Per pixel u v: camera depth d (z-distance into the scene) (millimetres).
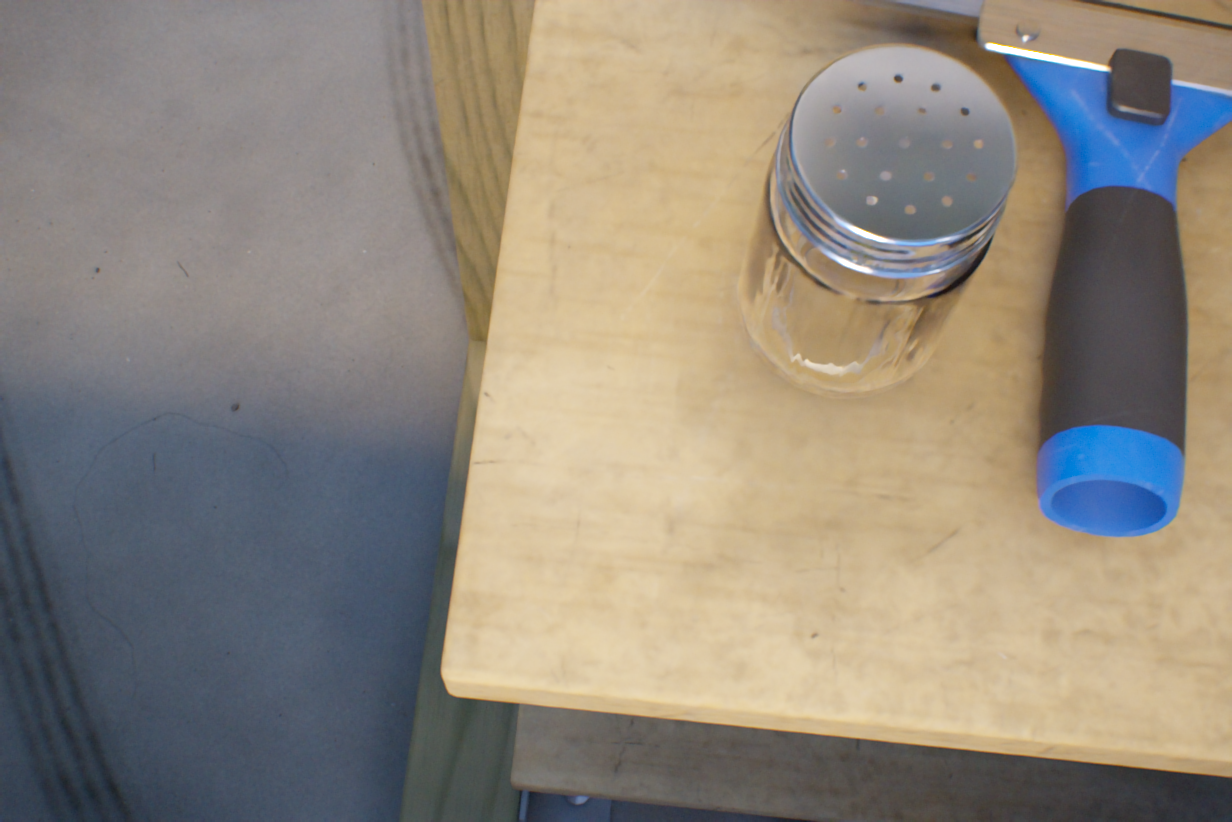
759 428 392
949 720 367
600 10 438
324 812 951
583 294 405
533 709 781
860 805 769
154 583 1000
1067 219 398
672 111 426
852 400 396
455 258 1094
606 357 398
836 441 392
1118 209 384
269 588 1002
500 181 818
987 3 423
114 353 1059
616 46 434
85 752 958
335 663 985
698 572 378
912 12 429
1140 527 365
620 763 772
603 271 407
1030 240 415
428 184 1116
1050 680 371
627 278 407
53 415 1040
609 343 400
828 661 371
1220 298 411
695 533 381
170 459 1032
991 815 770
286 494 1026
